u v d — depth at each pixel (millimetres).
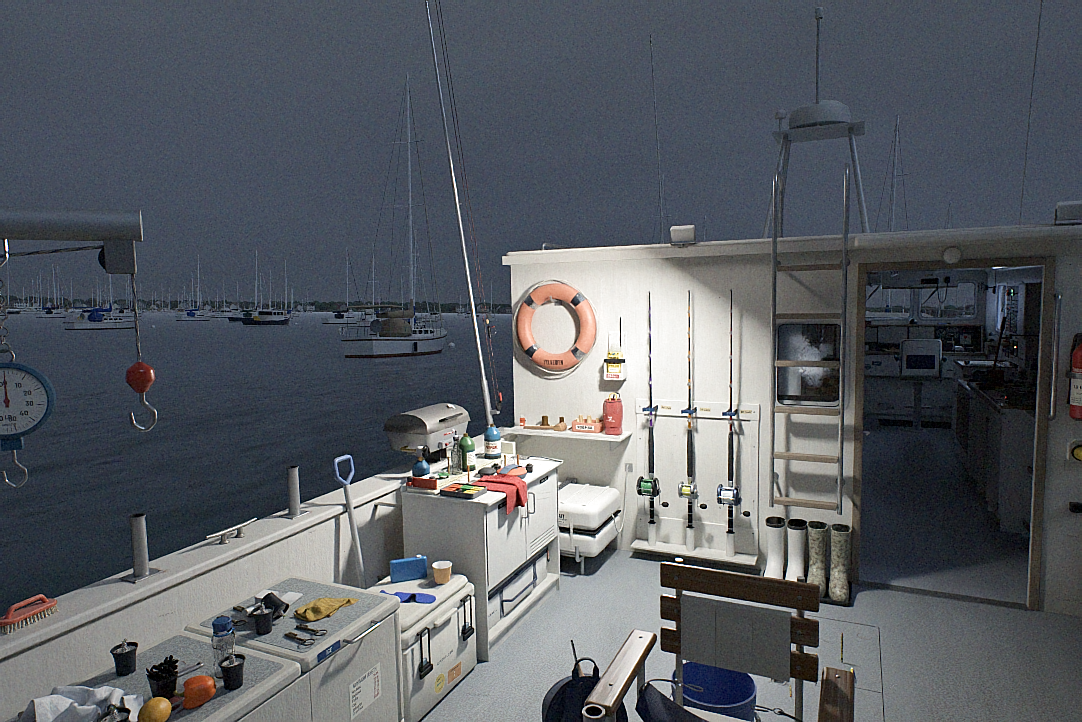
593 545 4222
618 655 1929
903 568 4317
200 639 2335
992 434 5196
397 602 2619
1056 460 3624
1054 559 3669
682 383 4447
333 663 2308
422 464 3720
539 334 4855
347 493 3304
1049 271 3550
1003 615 3672
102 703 1890
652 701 1860
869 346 9491
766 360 4209
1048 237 3307
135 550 2457
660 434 4542
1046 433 3621
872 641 3430
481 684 3121
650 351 4388
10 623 2071
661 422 4532
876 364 9221
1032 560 3701
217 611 2544
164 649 2270
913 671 3153
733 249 4183
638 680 2033
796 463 4190
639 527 4648
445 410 4049
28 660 2082
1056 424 3610
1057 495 3637
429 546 3401
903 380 8312
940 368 8087
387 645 2574
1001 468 4901
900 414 9244
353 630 2393
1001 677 3090
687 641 1968
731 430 4224
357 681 2421
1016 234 3352
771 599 1884
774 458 4090
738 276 4233
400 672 2652
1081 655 3260
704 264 4315
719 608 1919
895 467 6763
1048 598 3697
